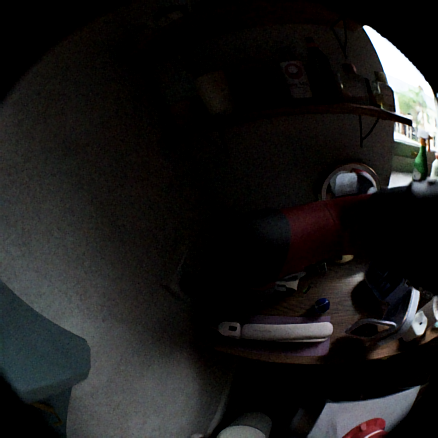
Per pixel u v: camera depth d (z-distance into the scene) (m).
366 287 0.343
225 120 0.245
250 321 0.428
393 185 0.302
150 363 0.301
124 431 0.134
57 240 0.164
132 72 0.220
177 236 0.433
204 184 0.561
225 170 0.499
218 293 0.534
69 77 0.089
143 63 0.234
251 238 0.172
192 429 0.367
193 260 0.437
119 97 0.220
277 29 0.115
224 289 0.506
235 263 0.194
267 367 0.820
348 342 0.272
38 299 0.120
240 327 0.391
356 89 0.133
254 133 0.380
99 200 0.234
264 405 0.619
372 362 0.494
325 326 0.272
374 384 0.360
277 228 0.172
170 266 0.393
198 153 0.475
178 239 0.437
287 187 0.477
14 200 0.087
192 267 0.432
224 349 0.393
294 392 0.622
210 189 0.576
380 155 0.264
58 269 0.162
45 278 0.139
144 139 0.313
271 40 0.151
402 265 0.070
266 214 0.185
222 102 0.247
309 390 0.462
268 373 0.786
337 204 0.171
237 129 0.384
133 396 0.222
